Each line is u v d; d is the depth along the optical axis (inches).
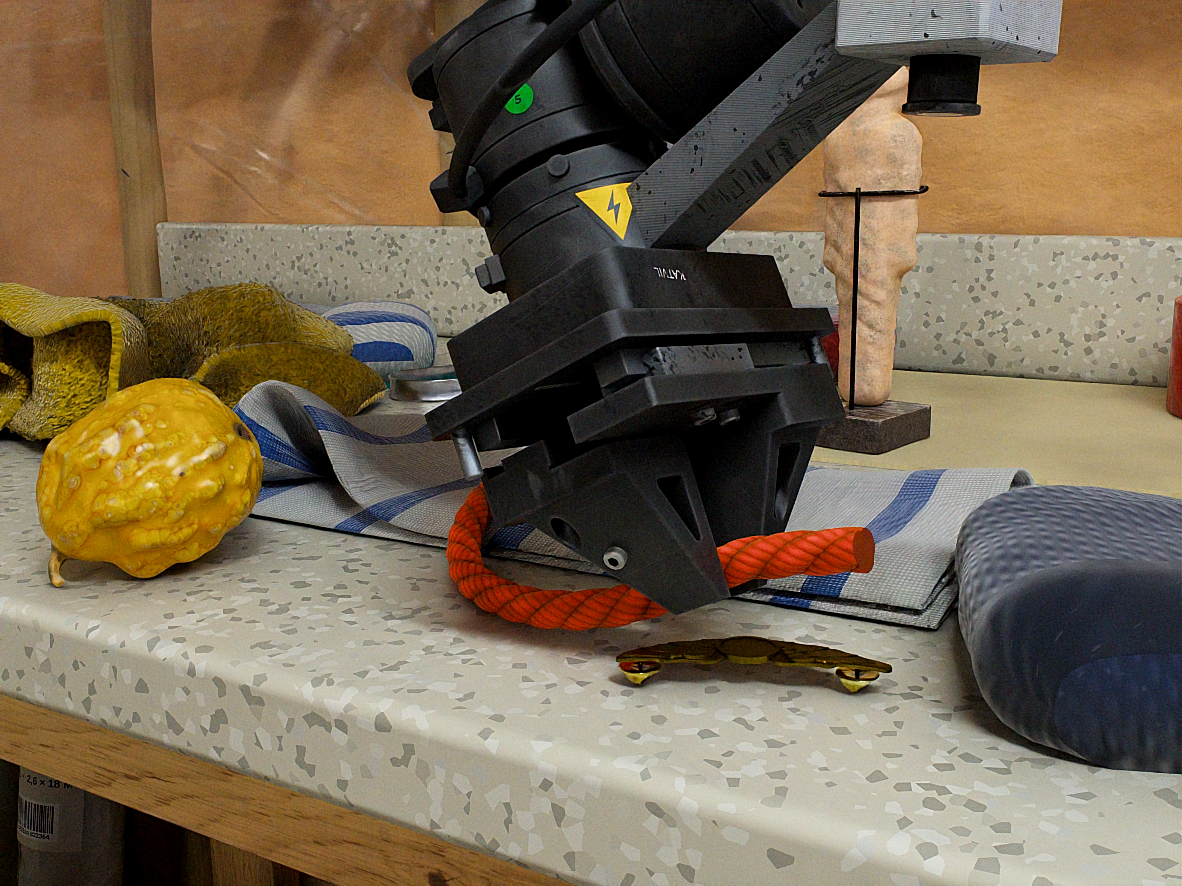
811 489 19.99
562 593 14.65
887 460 22.93
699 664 13.99
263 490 21.11
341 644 14.74
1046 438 24.52
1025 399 28.52
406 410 28.89
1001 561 12.90
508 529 17.99
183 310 26.89
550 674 13.78
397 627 15.26
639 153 13.29
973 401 28.38
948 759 11.68
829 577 15.65
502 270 13.72
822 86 11.50
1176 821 10.53
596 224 12.95
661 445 12.95
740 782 11.31
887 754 11.80
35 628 16.04
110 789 21.18
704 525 13.07
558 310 12.36
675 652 13.39
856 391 24.41
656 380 11.52
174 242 46.89
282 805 18.92
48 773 22.08
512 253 13.44
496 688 13.43
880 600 15.12
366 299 42.48
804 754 11.82
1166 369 29.81
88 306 23.98
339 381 25.31
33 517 20.39
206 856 55.01
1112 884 9.63
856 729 12.33
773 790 11.16
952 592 15.48
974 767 11.52
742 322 13.02
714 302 13.05
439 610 15.82
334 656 14.38
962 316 32.09
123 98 48.26
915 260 23.54
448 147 40.69
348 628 15.25
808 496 19.65
